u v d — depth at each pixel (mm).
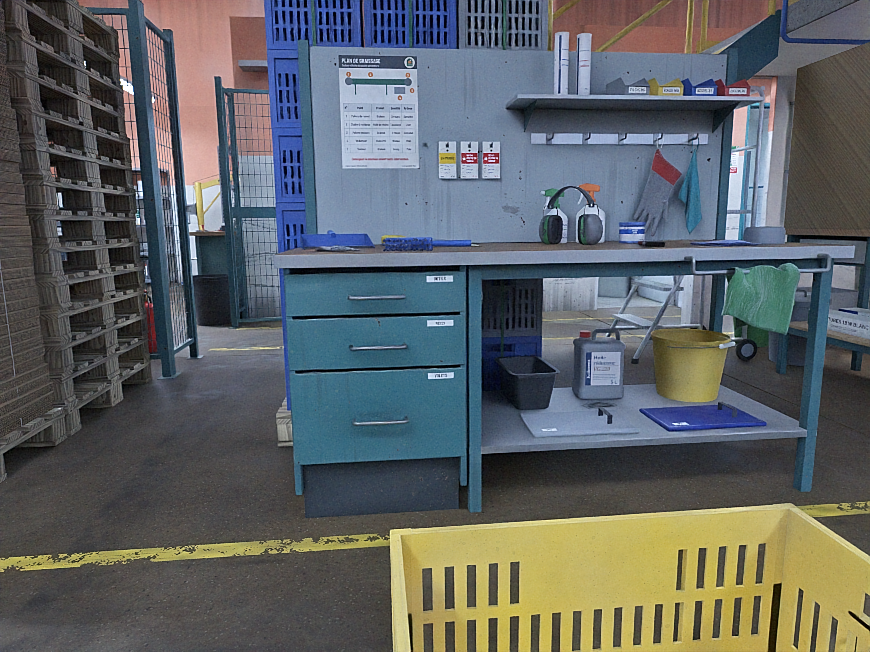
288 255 1684
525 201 2414
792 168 3415
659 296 6840
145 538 1787
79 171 2902
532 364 2481
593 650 727
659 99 2205
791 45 3663
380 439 1834
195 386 3478
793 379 3482
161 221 3592
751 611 741
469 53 2296
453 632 1361
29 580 1580
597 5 9928
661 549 713
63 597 1506
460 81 2310
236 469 2286
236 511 1949
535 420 2088
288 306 1737
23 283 2413
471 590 1516
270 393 3315
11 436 2265
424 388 1822
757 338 4368
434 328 1795
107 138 3149
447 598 1484
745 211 3845
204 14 9315
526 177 2399
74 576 1596
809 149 3278
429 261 1730
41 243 2544
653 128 2421
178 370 3870
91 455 2443
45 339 2612
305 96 2249
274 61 2274
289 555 1686
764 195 4603
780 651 746
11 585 1559
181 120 9534
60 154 2664
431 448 1857
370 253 1711
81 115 2888
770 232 1978
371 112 2293
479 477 1904
